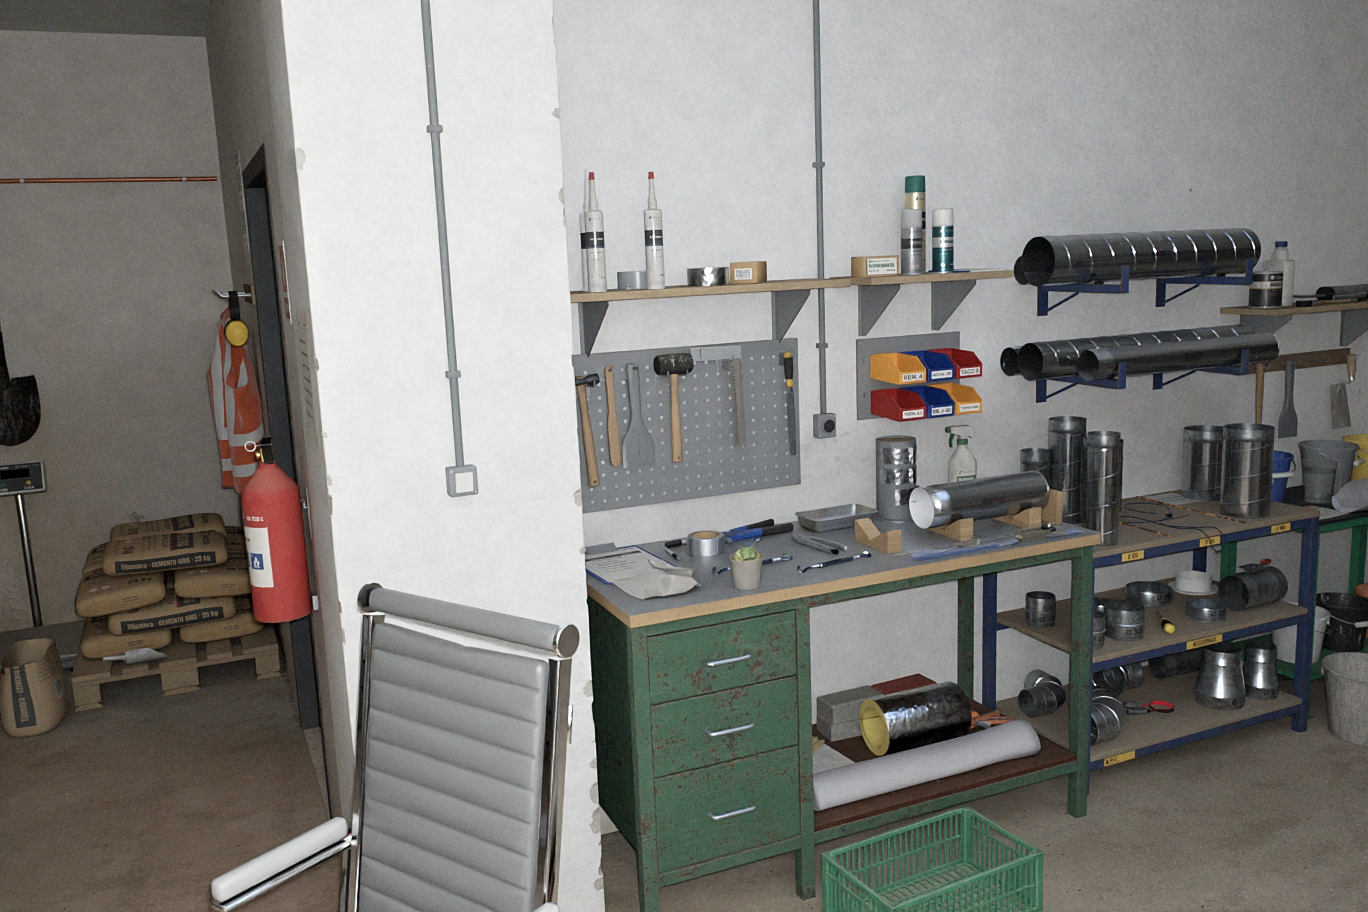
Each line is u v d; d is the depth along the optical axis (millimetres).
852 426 3655
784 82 3382
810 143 3447
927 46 3564
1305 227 4358
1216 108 4087
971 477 3746
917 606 3867
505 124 2610
